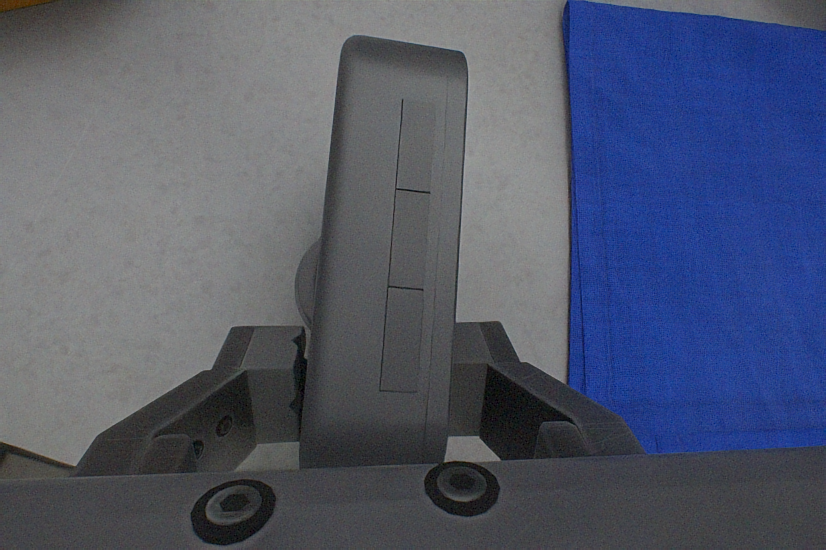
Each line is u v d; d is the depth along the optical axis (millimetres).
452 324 82
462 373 90
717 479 54
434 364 81
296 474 55
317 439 77
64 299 147
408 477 55
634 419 165
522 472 56
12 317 145
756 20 205
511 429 87
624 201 176
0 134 152
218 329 153
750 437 172
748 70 193
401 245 82
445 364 81
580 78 181
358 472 55
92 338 147
